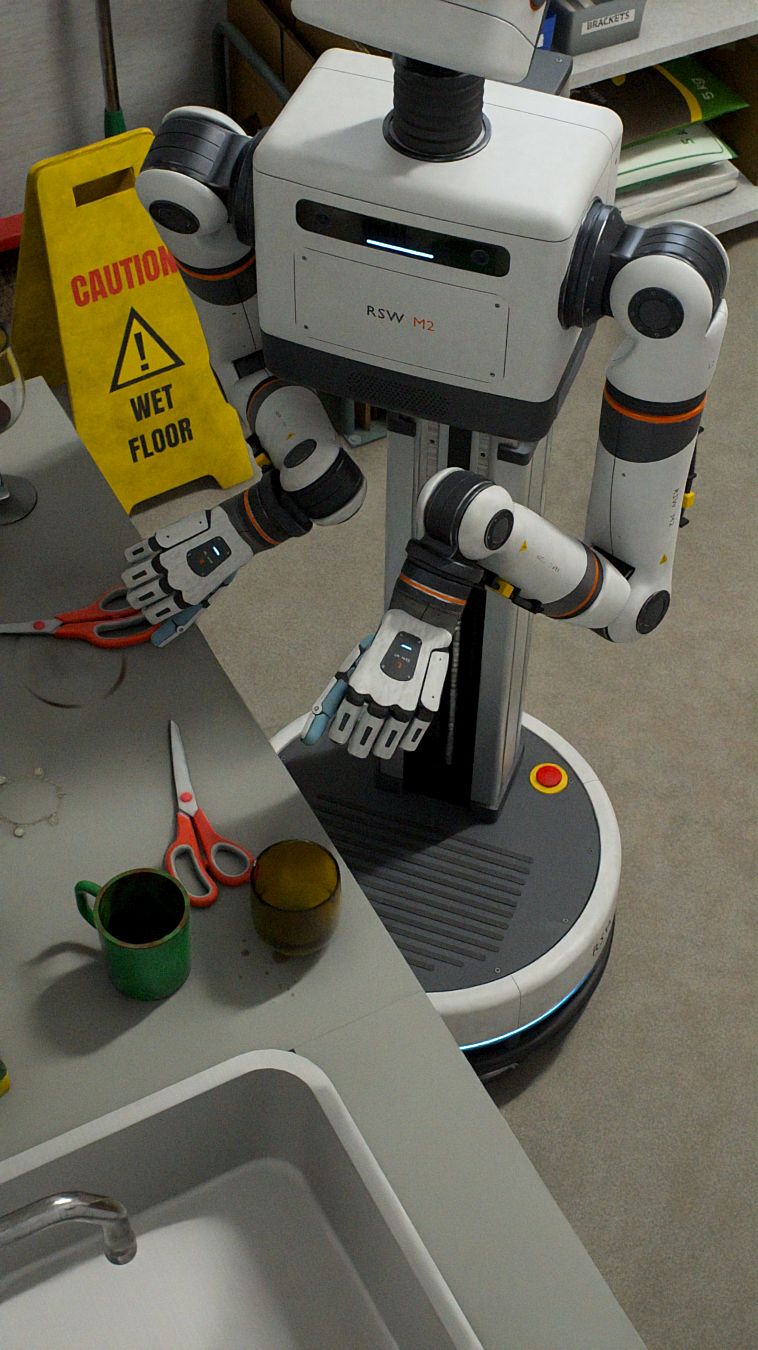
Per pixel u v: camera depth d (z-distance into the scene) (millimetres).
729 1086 2711
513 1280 1591
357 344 1859
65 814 1875
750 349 3687
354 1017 1741
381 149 1748
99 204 3060
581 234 1741
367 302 1817
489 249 1728
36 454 2184
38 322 3335
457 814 2674
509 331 1788
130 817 1874
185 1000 1749
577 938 2551
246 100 3469
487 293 1764
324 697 1715
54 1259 1732
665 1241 2567
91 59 3412
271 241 1810
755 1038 2760
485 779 2612
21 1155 1647
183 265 1957
